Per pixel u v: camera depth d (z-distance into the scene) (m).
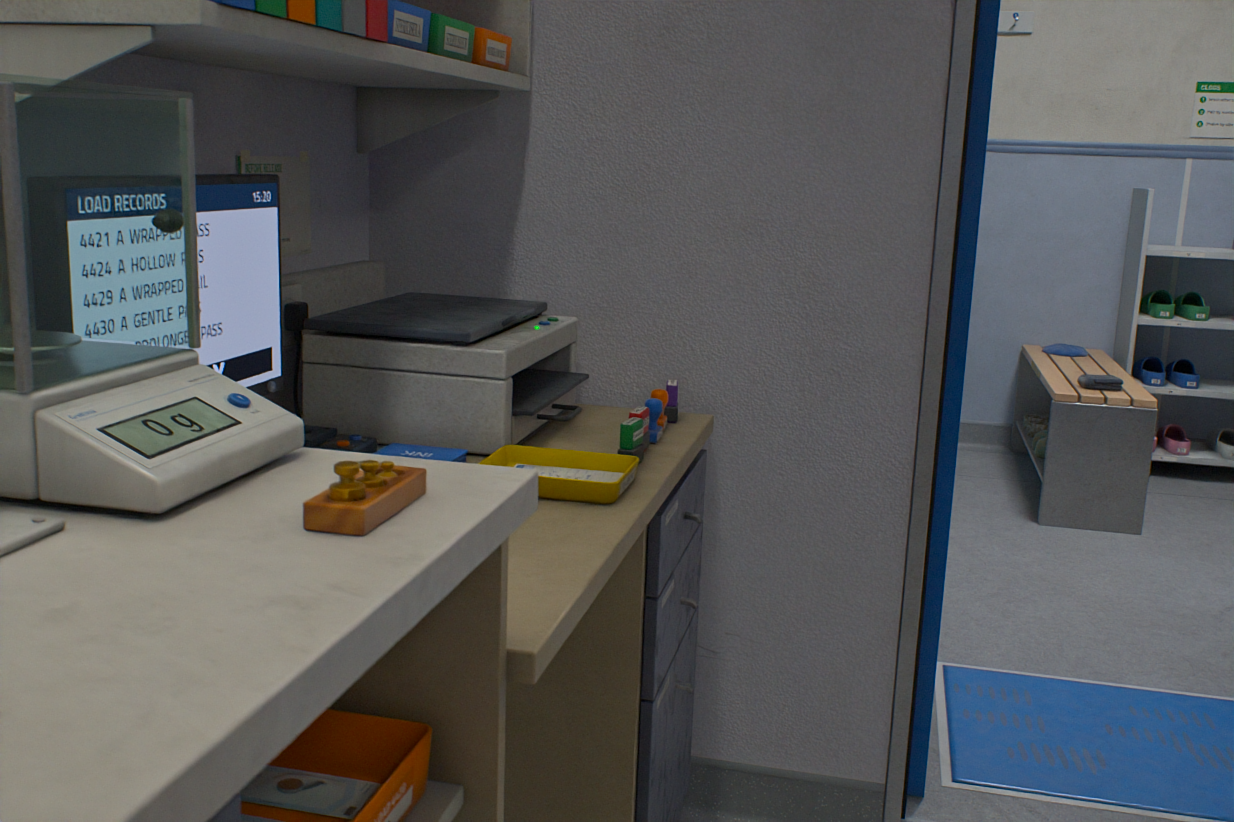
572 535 1.320
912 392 1.920
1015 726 2.520
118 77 1.388
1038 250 4.854
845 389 1.943
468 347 1.620
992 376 4.989
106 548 0.749
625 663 1.622
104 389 0.880
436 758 1.026
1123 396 3.853
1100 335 4.861
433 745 1.025
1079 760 2.384
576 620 1.141
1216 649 2.981
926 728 2.191
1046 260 4.854
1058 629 3.074
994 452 4.967
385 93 1.974
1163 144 4.671
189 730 0.522
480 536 0.840
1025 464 4.784
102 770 0.486
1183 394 4.540
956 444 2.081
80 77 1.324
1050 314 4.890
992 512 4.099
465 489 0.907
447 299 1.940
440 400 1.638
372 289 2.008
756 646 2.062
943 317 1.879
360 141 2.000
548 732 1.669
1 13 1.062
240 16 1.081
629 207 1.968
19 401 0.803
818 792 2.084
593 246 1.994
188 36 1.137
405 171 2.044
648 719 1.652
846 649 2.026
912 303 1.893
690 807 2.145
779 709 2.074
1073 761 2.379
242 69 1.626
